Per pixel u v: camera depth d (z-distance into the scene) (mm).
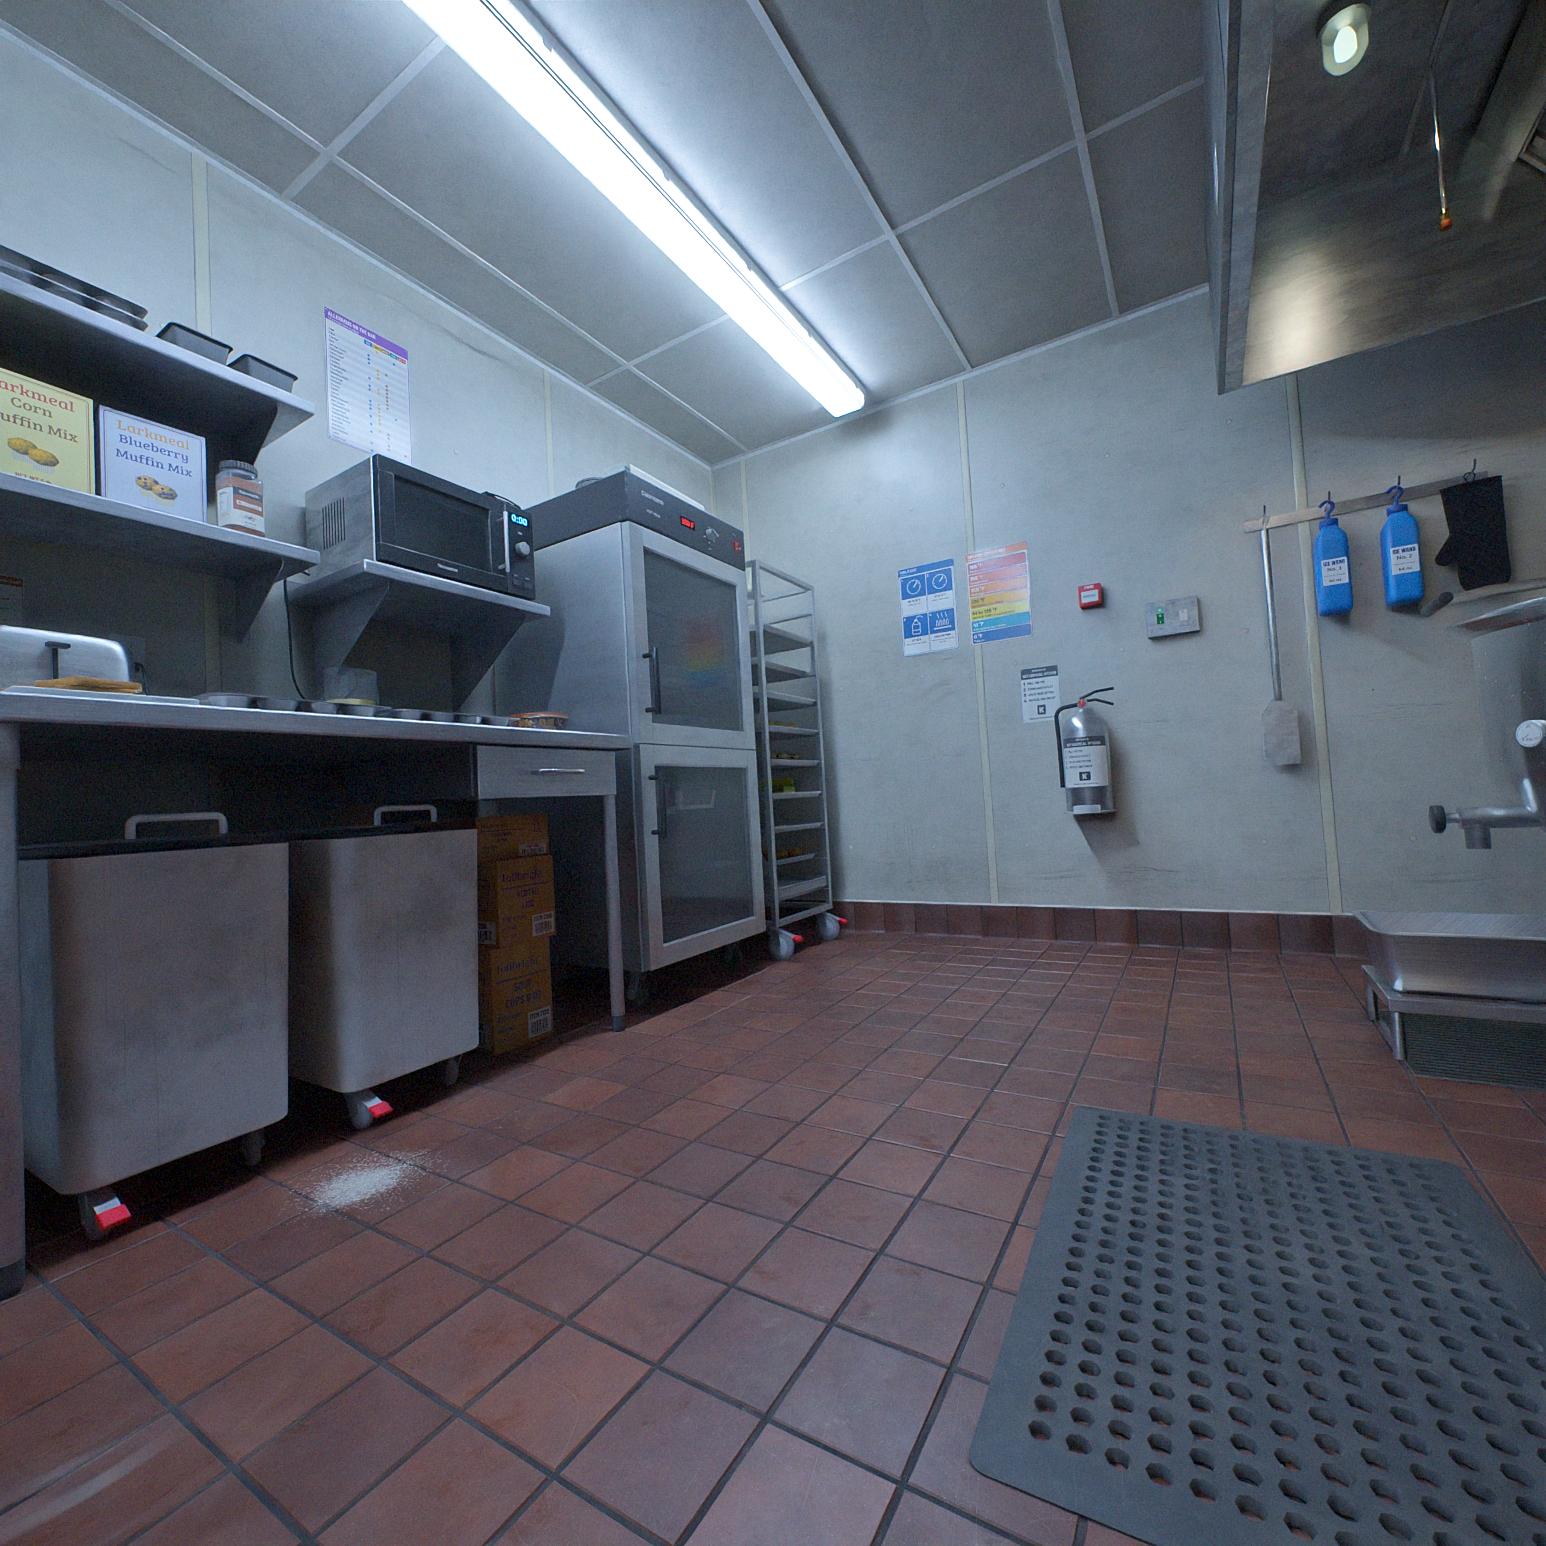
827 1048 1918
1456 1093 1451
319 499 2085
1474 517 2321
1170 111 2039
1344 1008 2004
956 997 2323
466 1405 821
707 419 3530
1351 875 2537
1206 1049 1760
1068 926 3027
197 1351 928
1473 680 2371
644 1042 2052
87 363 1659
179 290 1927
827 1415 778
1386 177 2213
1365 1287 911
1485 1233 1002
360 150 2019
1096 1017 2048
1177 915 2815
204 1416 824
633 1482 714
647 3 1691
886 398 3435
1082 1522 652
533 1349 901
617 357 3002
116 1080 1200
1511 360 2324
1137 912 2890
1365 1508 637
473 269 2480
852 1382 820
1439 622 2415
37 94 1709
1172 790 2831
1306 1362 801
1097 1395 771
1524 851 2307
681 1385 830
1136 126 2080
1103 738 2829
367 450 2339
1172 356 2832
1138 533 2895
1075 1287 952
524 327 2790
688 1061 1879
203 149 1986
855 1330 902
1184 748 2809
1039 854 3096
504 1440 772
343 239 2317
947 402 3313
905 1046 1900
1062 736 2925
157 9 1646
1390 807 2482
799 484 3729
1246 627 2702
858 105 1970
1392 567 2394
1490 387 2350
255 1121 1369
